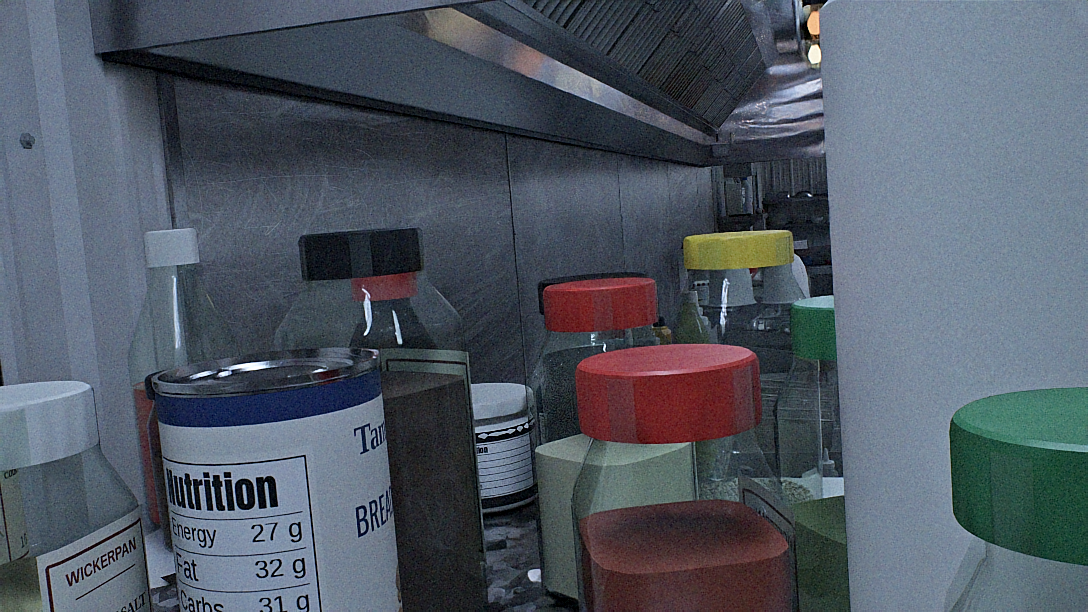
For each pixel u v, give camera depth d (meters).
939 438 0.303
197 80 1.121
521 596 0.581
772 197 12.680
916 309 0.303
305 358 0.447
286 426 0.375
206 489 0.377
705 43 3.902
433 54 1.673
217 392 0.370
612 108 3.103
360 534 0.394
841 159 0.328
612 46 2.808
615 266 3.381
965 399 0.296
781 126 6.090
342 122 1.464
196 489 0.379
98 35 0.965
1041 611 0.293
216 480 0.375
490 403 0.731
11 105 0.865
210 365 0.441
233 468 0.373
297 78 1.322
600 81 2.939
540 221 2.489
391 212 1.616
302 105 1.351
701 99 4.825
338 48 1.377
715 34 3.948
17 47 0.875
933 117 0.293
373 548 0.400
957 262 0.293
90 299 0.922
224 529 0.376
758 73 5.956
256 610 0.378
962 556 0.302
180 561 0.392
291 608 0.379
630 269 3.648
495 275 2.119
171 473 0.388
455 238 1.896
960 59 0.286
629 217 3.685
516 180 2.307
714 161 6.214
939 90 0.290
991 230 0.287
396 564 0.422
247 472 0.373
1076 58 0.275
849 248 0.328
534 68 2.240
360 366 0.395
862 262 0.321
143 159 1.031
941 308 0.298
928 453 0.306
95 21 0.965
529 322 2.347
